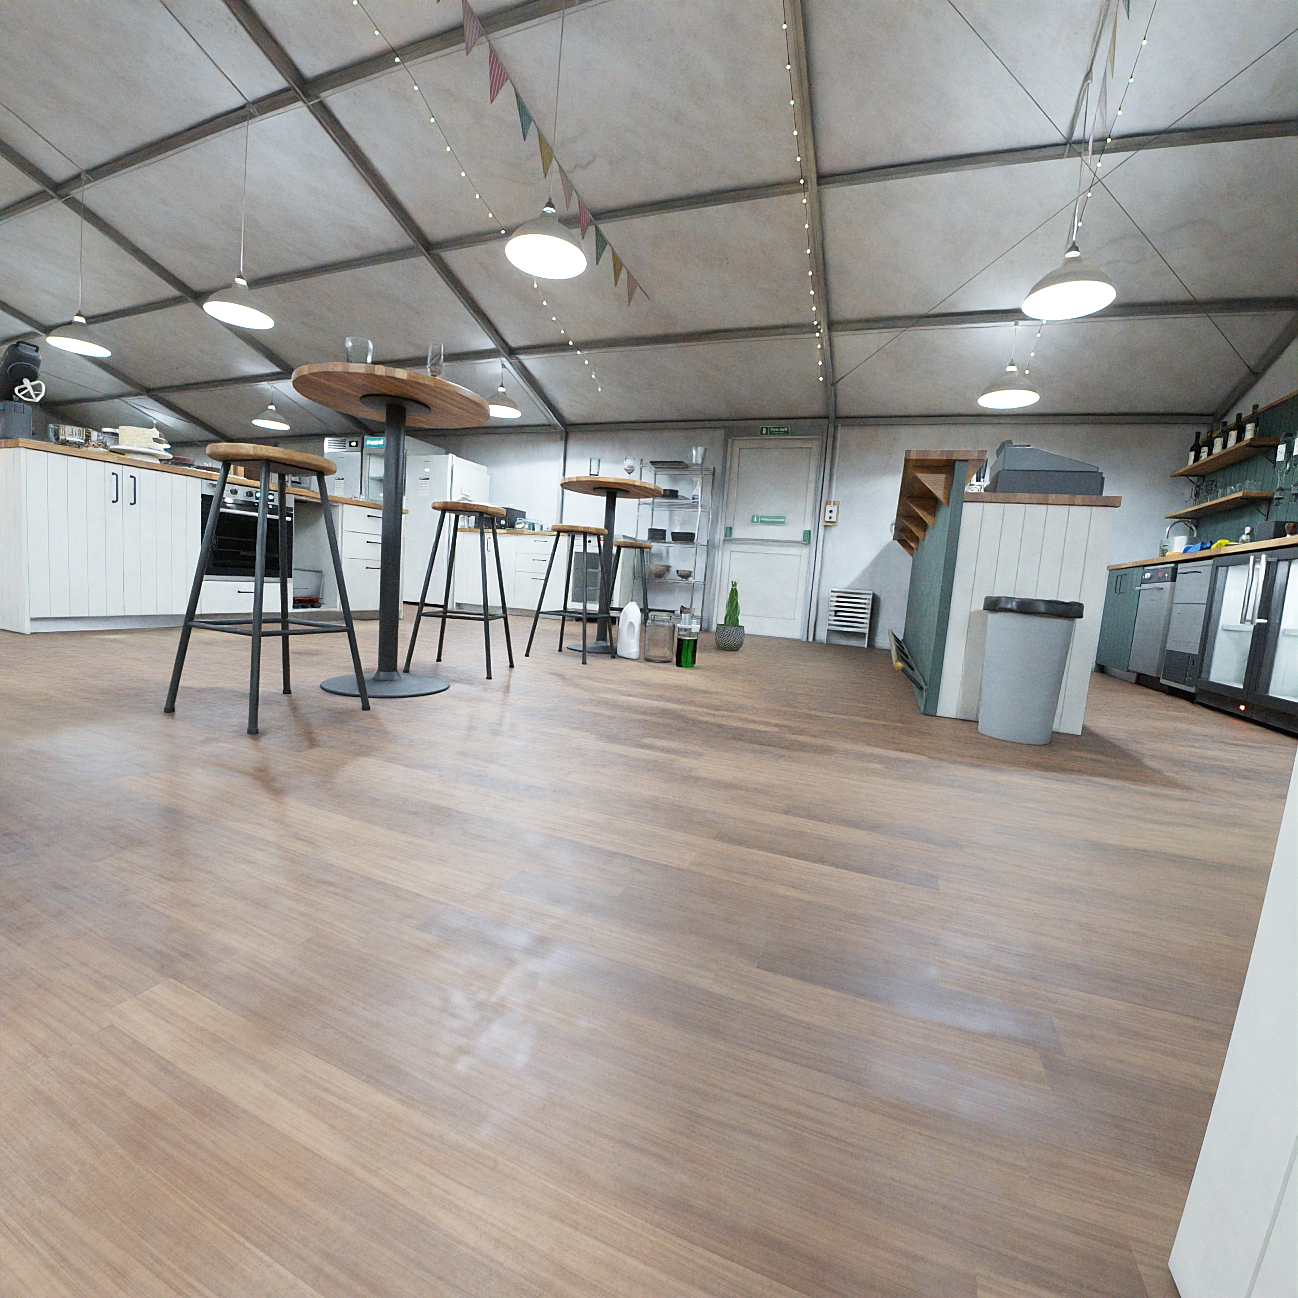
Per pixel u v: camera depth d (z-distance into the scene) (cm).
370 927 72.6
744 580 614.6
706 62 299.1
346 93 347.8
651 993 65.0
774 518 597.1
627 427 647.3
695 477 627.5
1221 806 146.3
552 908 80.5
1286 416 353.5
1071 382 461.7
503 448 712.3
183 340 644.6
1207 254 338.7
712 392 567.6
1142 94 271.2
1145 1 237.5
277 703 179.8
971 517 232.1
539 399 623.2
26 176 446.6
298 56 329.9
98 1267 34.0
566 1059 54.8
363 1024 56.8
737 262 418.8
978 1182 44.9
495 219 421.1
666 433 635.1
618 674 289.1
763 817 119.3
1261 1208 31.1
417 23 303.9
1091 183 317.0
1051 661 198.5
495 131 355.7
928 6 257.8
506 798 118.9
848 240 384.9
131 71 350.1
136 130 392.9
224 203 445.1
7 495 265.9
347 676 223.2
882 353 476.6
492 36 304.8
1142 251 346.6
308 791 113.8
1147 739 225.8
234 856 86.6
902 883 95.1
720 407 589.3
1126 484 489.0
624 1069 54.2
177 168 420.1
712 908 83.7
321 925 72.0
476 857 93.2
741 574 615.3
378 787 119.0
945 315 427.2
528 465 700.8
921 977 70.9
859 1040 59.9
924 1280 37.7
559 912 79.7
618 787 130.5
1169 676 368.4
